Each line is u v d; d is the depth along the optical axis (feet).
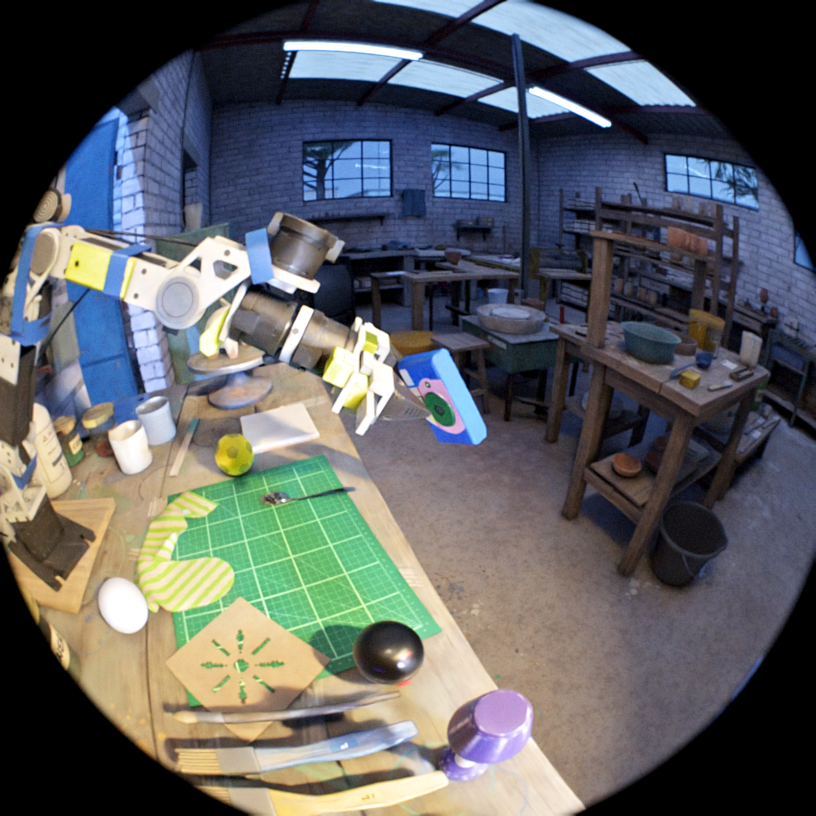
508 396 7.892
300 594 1.265
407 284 16.816
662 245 3.622
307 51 7.755
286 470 1.932
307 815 0.474
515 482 6.361
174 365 6.601
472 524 5.537
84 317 4.795
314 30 5.948
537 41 6.378
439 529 5.469
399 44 6.938
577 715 2.766
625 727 2.456
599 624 3.787
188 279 0.947
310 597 1.256
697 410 3.022
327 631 1.132
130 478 1.818
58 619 0.878
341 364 1.084
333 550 1.467
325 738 0.784
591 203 14.708
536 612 4.095
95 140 3.330
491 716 0.447
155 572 1.217
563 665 3.378
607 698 2.862
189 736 0.681
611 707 2.743
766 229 7.600
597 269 3.925
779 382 8.880
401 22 6.140
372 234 17.108
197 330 6.532
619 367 3.945
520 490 6.172
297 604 1.224
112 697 0.692
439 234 18.285
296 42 6.003
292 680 0.944
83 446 2.091
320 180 15.207
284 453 2.087
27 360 0.872
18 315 0.699
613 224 15.035
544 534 5.263
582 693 3.001
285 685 0.924
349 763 0.713
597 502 5.774
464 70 9.584
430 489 6.273
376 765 0.712
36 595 0.882
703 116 6.795
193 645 0.993
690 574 3.773
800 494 4.908
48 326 0.904
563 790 0.569
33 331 0.797
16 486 0.917
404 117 14.731
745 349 4.010
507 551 5.031
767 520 4.607
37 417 1.411
